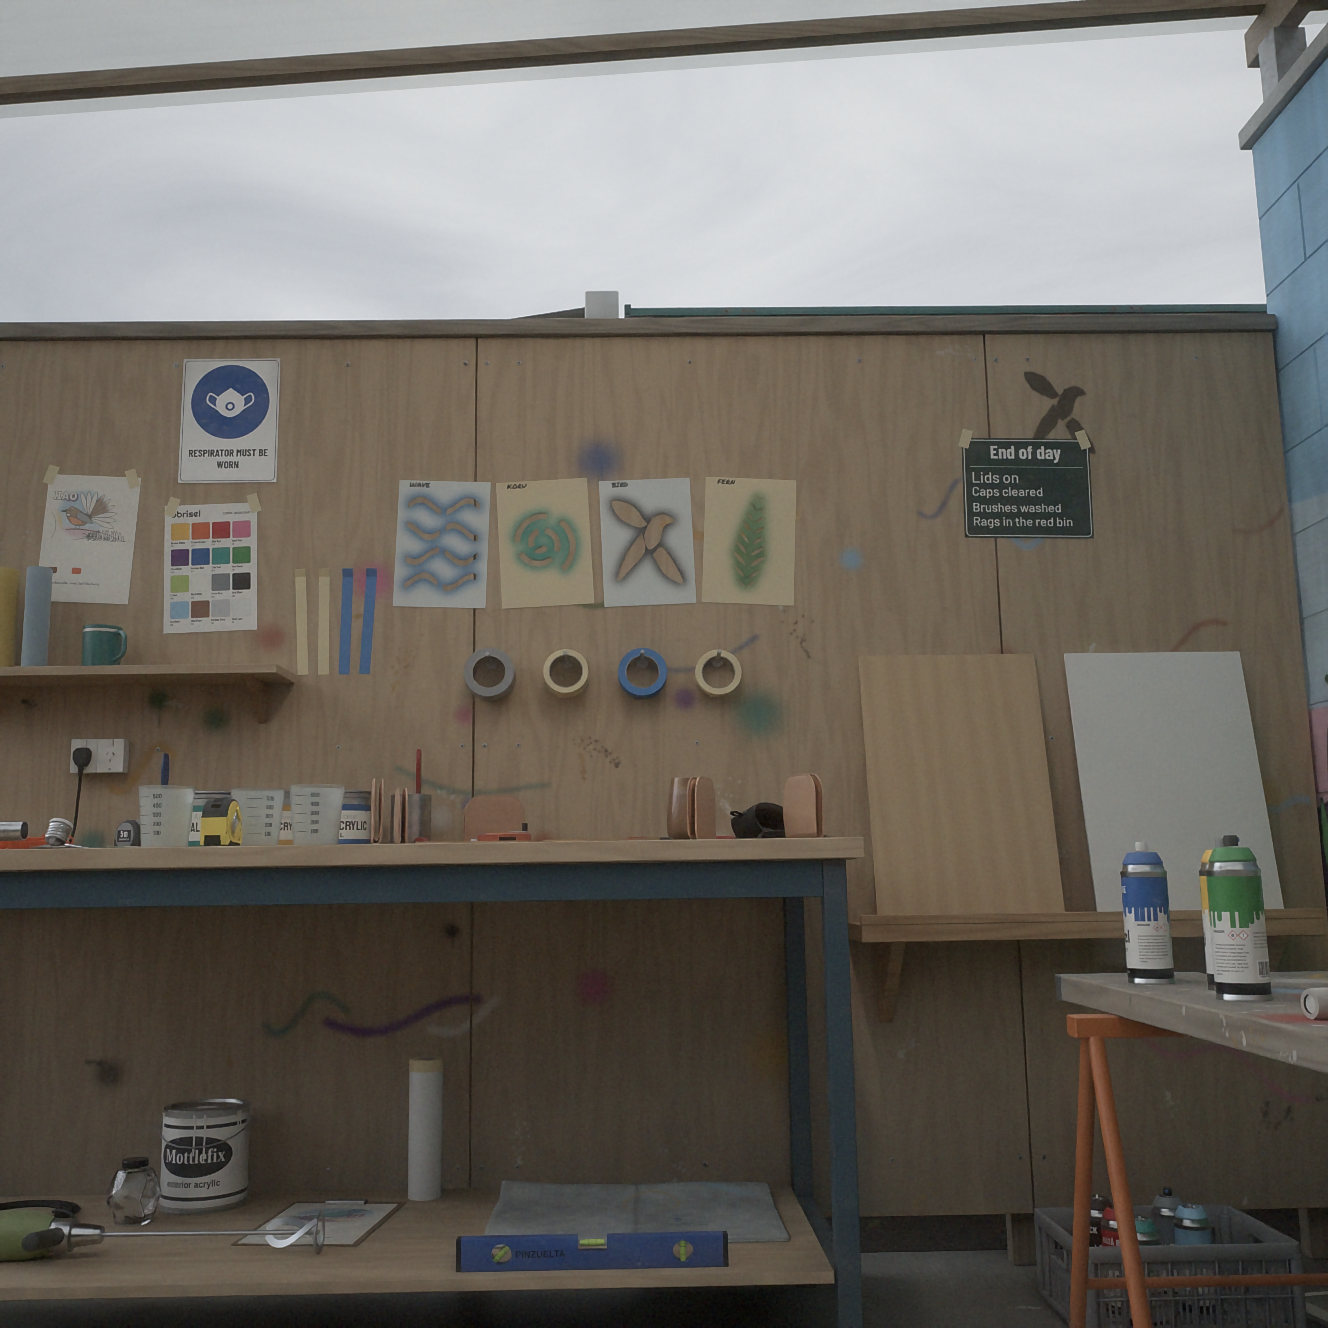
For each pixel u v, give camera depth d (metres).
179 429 3.068
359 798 2.800
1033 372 3.126
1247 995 1.654
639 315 3.724
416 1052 2.852
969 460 3.087
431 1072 2.719
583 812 2.941
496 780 2.949
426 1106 2.705
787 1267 2.180
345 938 2.888
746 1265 2.194
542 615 3.012
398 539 3.033
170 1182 2.609
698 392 3.104
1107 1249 2.373
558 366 3.109
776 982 2.888
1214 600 3.044
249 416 3.074
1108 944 2.914
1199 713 2.966
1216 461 3.098
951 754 2.926
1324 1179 2.841
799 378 3.114
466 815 2.786
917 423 3.101
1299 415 3.050
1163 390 3.125
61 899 2.241
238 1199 2.645
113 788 2.931
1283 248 3.115
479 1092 2.840
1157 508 3.077
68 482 3.042
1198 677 2.994
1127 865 1.978
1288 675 3.018
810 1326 2.490
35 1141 2.809
